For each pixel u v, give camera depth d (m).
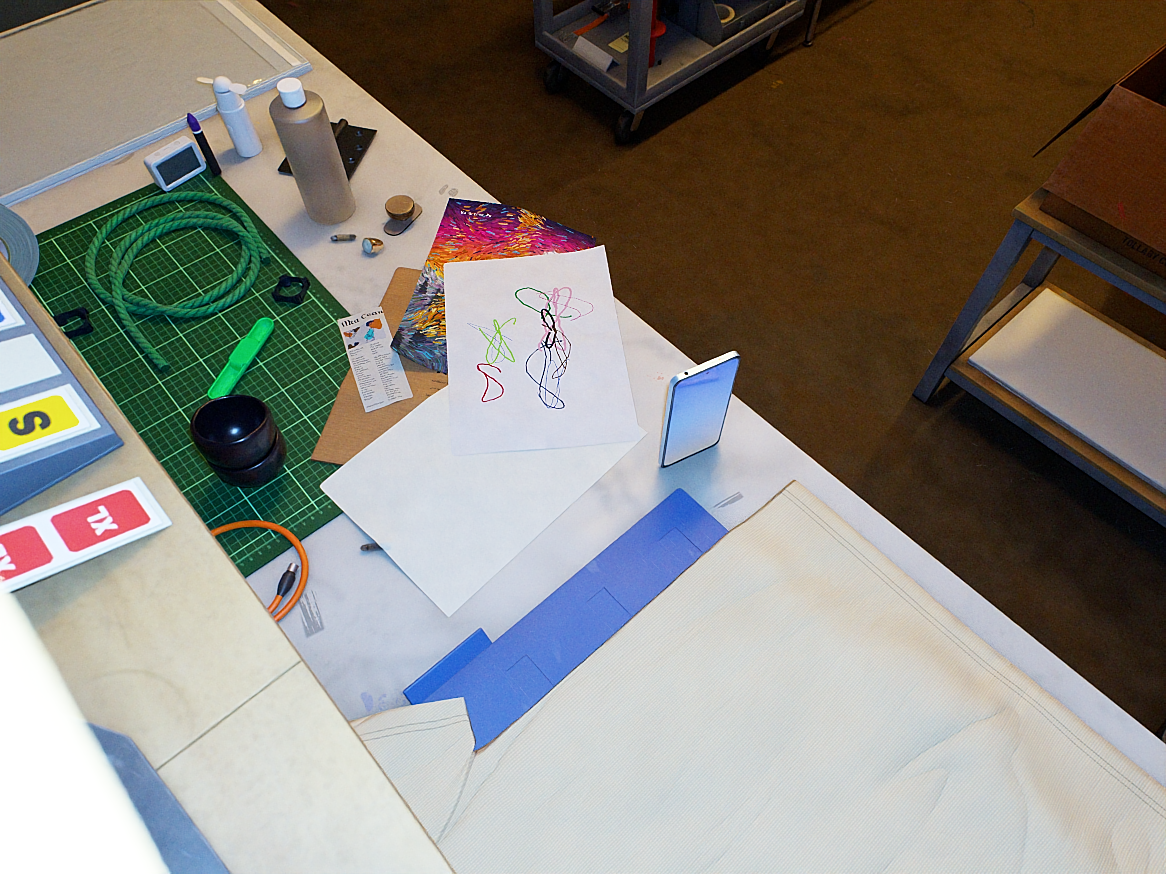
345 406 0.924
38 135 1.162
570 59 2.507
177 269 1.043
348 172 1.140
